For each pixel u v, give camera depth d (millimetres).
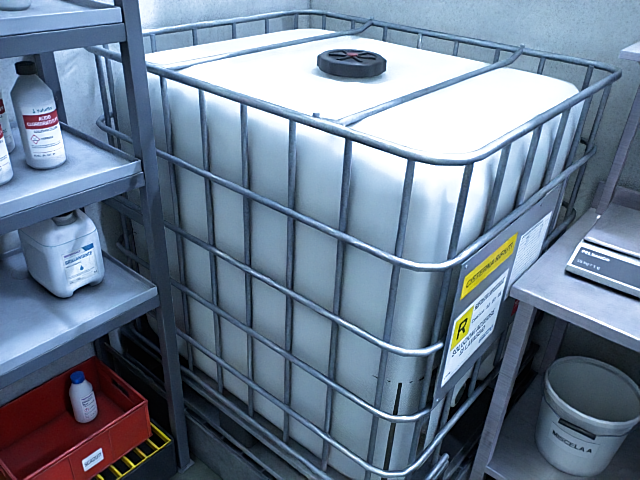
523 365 2013
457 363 1324
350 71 1505
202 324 1736
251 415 1717
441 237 1113
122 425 1737
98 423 1891
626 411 1731
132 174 1352
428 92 1376
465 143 1140
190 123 1398
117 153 1410
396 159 1086
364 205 1128
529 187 1377
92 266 1511
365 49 1767
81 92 1670
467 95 1381
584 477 1734
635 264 1415
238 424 1765
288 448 1620
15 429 1797
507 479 1715
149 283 1565
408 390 1318
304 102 1287
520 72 1611
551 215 1496
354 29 1986
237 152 1320
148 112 1319
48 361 1364
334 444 1453
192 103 1388
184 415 1850
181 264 1653
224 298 1593
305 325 1394
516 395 2099
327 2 2211
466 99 1354
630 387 1723
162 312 1597
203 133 1346
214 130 1350
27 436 1835
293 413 1531
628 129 1630
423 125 1184
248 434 1759
